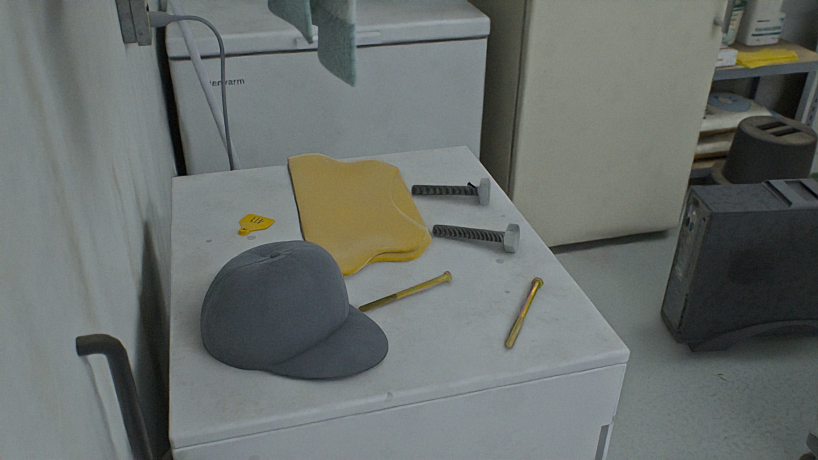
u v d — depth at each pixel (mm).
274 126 2171
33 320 519
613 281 2490
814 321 2184
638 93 2361
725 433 1911
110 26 1140
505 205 1208
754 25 3004
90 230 768
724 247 2016
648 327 2281
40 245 564
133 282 1024
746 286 2097
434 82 2238
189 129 2106
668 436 1900
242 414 802
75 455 585
